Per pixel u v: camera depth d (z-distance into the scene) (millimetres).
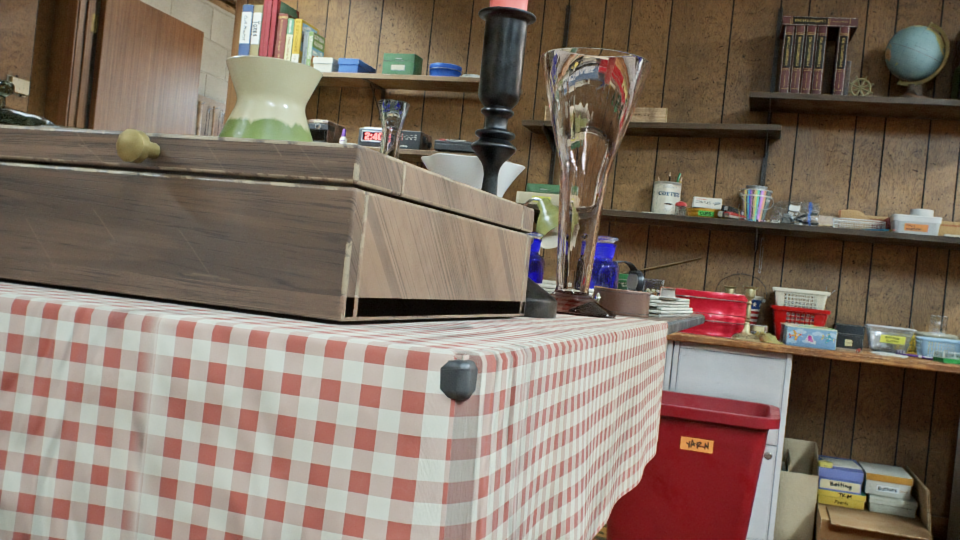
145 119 4932
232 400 353
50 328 379
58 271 466
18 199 476
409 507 330
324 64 3819
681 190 3595
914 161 3355
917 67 3168
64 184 466
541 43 3776
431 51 3913
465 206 547
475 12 3860
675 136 3581
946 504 3296
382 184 439
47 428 377
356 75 3764
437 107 3898
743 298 3006
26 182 474
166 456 361
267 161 428
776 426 2540
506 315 645
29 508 377
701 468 2601
